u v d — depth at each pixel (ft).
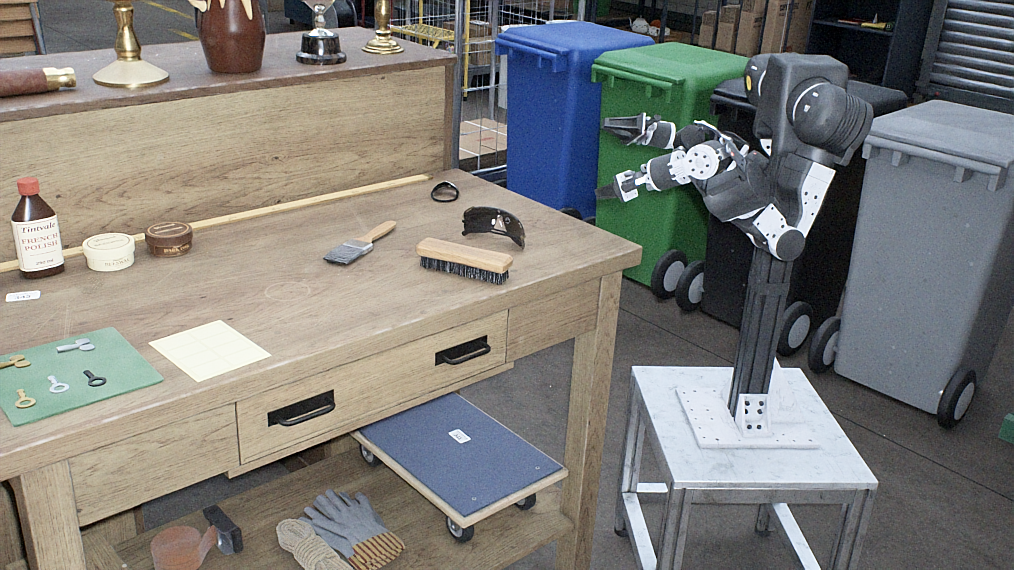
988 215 8.766
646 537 7.175
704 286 11.573
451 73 7.260
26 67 6.246
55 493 4.146
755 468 6.167
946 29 21.874
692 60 11.436
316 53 6.692
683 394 6.911
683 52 11.877
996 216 8.720
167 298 5.204
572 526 6.990
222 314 5.058
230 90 6.139
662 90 11.248
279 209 6.463
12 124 5.367
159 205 6.104
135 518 6.882
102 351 4.621
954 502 8.491
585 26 13.333
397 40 7.657
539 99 12.962
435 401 7.610
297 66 6.629
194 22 28.374
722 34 24.154
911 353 9.698
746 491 6.074
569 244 6.165
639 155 11.830
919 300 9.479
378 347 4.990
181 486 4.584
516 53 12.854
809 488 6.094
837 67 5.521
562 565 7.236
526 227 6.409
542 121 13.025
